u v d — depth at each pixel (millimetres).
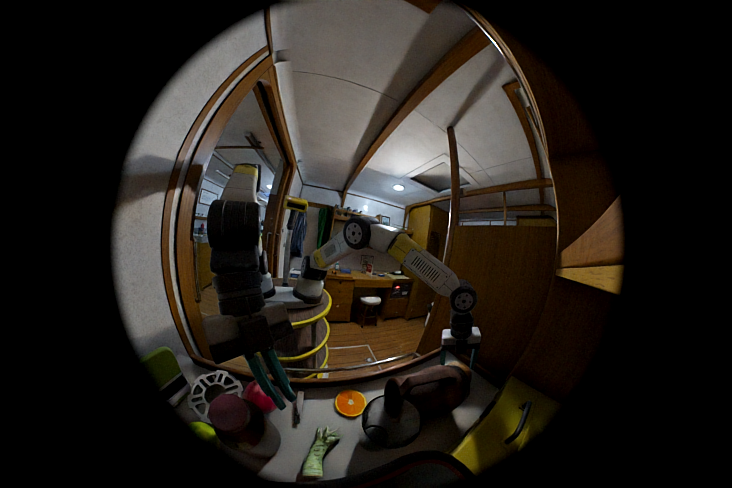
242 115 417
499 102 217
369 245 384
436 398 128
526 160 414
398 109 474
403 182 1470
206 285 1231
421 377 154
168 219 97
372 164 1190
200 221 1318
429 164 973
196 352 123
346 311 1727
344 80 339
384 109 518
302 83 327
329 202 1967
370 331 1653
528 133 245
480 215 1789
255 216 131
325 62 230
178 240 134
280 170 1134
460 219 2311
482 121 373
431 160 910
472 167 799
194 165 135
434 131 597
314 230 1927
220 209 95
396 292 1997
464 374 164
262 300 125
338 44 149
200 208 1260
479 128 427
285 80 280
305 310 558
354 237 393
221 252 97
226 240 105
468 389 131
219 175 1282
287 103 435
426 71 236
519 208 963
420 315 2104
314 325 541
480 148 569
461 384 141
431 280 290
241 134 600
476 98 266
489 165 678
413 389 152
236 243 118
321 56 197
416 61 202
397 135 726
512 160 498
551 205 563
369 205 2199
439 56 149
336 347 1228
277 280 802
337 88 387
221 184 1683
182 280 144
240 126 510
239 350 73
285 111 485
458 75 200
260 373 81
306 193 1828
